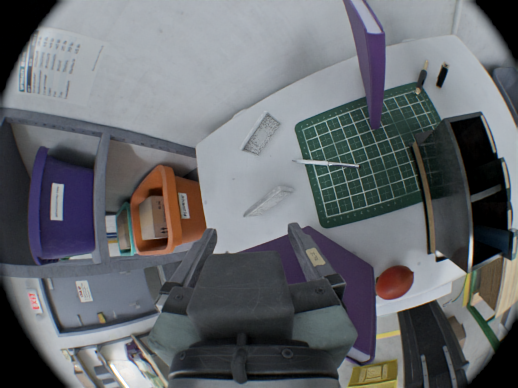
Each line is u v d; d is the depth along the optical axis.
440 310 0.302
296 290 0.073
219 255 0.069
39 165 0.174
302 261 0.124
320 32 0.287
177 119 0.490
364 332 0.095
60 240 0.228
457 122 0.091
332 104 0.311
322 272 0.097
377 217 0.261
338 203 0.297
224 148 0.453
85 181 0.351
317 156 0.322
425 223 0.207
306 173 0.334
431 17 0.140
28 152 0.177
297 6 0.214
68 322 0.655
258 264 0.062
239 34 0.271
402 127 0.237
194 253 0.126
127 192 0.909
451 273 0.164
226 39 0.276
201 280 0.052
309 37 0.302
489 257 0.057
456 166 0.097
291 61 0.378
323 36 0.299
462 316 0.420
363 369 0.757
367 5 0.078
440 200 0.145
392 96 0.244
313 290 0.071
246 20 0.238
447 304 0.549
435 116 0.197
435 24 0.156
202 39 0.258
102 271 0.265
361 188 0.277
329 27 0.270
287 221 0.348
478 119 0.073
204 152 0.496
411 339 0.278
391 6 0.168
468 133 0.100
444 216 0.136
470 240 0.077
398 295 0.176
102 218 0.312
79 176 0.332
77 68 0.147
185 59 0.294
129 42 0.184
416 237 0.218
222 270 0.058
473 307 0.345
